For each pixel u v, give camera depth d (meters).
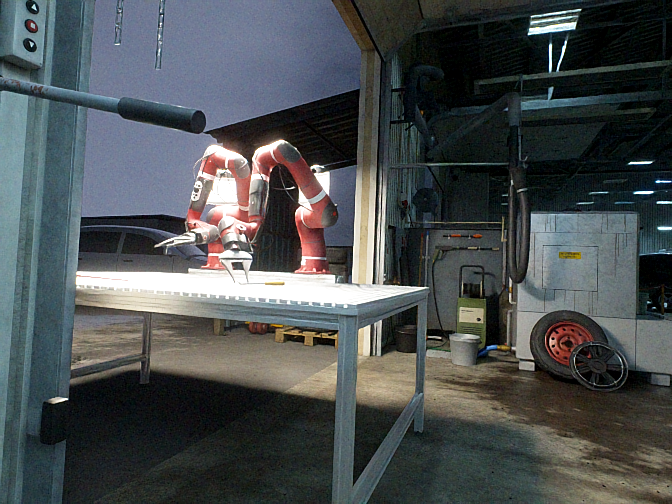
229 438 2.095
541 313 3.785
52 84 1.112
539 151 8.338
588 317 3.531
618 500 1.665
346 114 5.096
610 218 3.643
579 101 5.893
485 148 8.288
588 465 1.962
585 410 2.765
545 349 3.518
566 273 3.732
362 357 4.100
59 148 1.091
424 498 1.620
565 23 5.710
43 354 1.072
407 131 5.710
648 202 19.085
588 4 3.741
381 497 1.615
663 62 4.421
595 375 3.300
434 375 3.505
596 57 9.419
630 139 15.843
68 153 1.079
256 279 2.403
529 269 3.837
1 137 1.008
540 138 7.538
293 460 1.889
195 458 1.869
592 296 3.659
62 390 1.058
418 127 5.225
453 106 11.369
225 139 5.089
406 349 4.410
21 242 1.073
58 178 1.087
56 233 1.079
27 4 0.998
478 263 5.267
